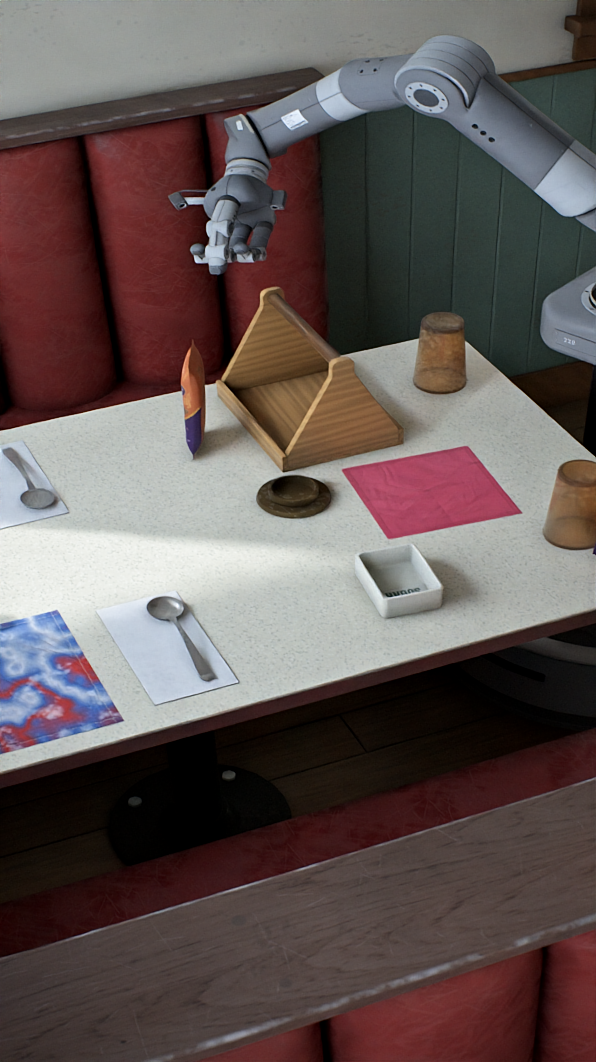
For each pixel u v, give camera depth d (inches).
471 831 56.09
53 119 102.49
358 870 54.84
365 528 86.72
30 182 103.09
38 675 78.28
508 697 110.12
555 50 116.53
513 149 86.31
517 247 128.62
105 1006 50.70
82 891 81.50
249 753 111.10
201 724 76.17
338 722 113.25
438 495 88.78
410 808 85.28
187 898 80.76
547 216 127.45
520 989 54.81
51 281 107.91
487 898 53.78
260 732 112.63
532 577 83.30
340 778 109.12
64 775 109.80
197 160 107.13
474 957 51.97
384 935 52.68
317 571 84.02
